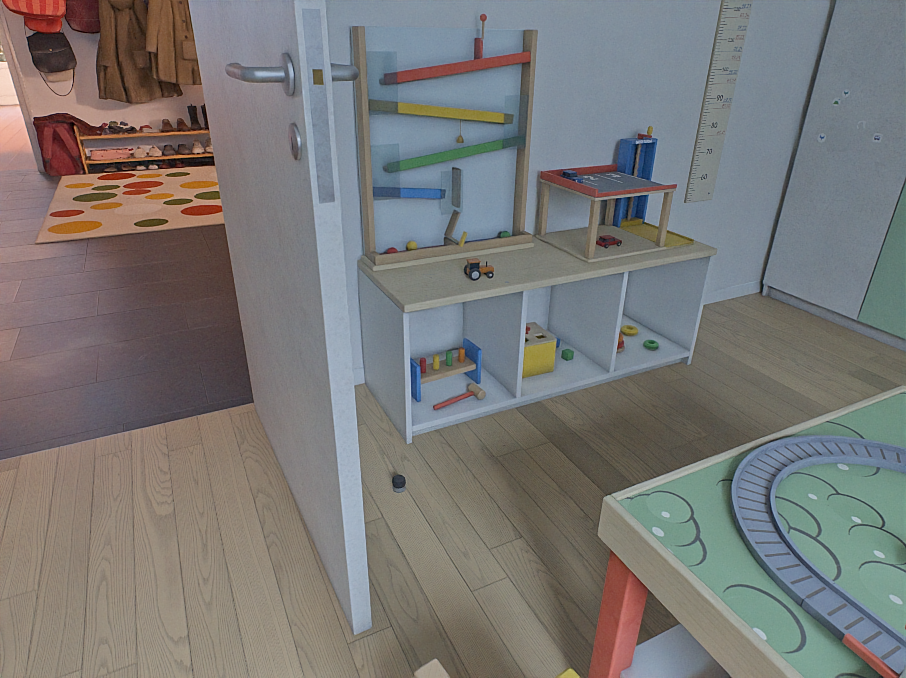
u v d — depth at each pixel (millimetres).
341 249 865
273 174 996
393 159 1799
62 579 1341
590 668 1060
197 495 1590
